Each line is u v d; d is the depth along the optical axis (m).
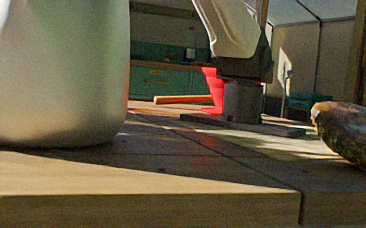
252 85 0.709
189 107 1.072
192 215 0.313
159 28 3.179
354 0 5.933
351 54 4.085
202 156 0.452
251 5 7.978
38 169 0.336
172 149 0.476
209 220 0.318
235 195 0.323
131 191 0.300
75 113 0.397
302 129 0.697
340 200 0.357
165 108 0.979
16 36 0.373
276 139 0.634
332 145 0.470
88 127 0.410
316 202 0.349
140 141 0.508
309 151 0.549
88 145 0.432
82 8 0.393
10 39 0.374
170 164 0.399
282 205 0.338
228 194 0.321
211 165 0.411
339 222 0.359
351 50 4.085
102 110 0.417
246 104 0.704
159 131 0.605
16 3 0.367
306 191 0.347
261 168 0.419
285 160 0.469
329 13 6.671
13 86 0.377
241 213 0.326
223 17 0.595
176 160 0.419
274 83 8.119
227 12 0.587
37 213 0.275
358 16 4.050
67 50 0.387
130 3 3.079
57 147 0.411
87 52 0.398
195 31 3.271
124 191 0.299
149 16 3.140
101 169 0.355
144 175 0.349
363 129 0.477
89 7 0.397
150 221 0.302
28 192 0.277
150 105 1.021
